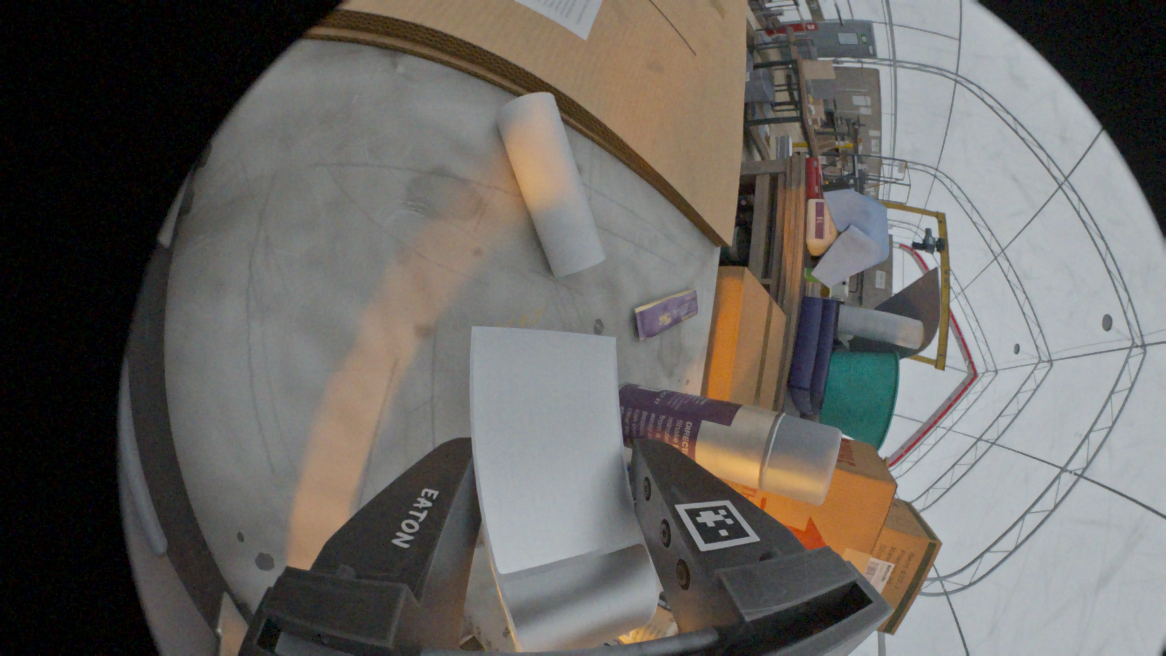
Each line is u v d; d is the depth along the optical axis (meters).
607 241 0.225
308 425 0.084
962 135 1.960
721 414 0.231
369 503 0.057
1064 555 1.270
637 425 0.264
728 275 0.464
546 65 0.083
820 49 1.844
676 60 0.156
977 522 3.646
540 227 0.154
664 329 0.304
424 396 0.143
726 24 0.168
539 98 0.090
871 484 0.391
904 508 0.556
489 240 0.144
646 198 0.243
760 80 1.178
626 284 0.261
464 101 0.078
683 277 0.337
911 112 2.413
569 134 0.149
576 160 0.166
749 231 1.236
